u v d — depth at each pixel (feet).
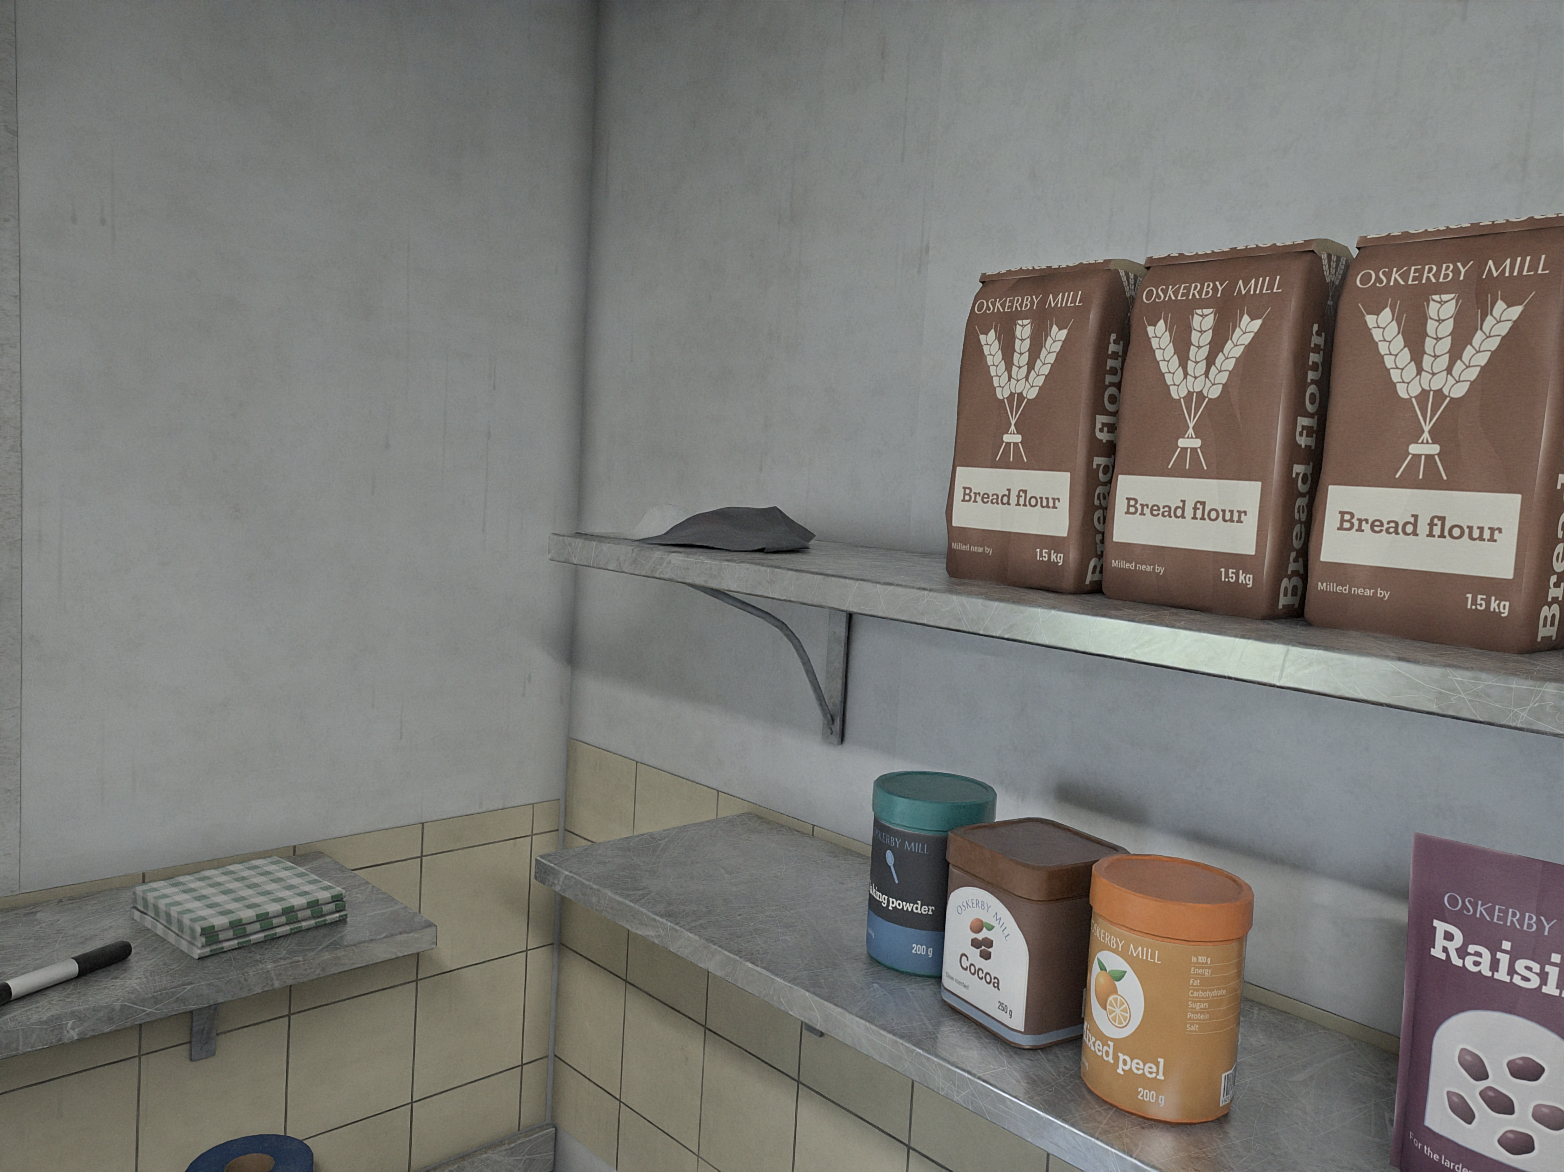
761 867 3.777
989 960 2.737
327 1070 4.635
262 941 3.686
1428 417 2.142
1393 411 2.188
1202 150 3.089
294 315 4.260
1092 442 2.643
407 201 4.490
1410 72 2.739
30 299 3.737
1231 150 3.035
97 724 3.982
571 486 5.092
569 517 5.101
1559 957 2.121
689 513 3.815
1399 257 2.199
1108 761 3.318
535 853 5.155
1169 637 2.212
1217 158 3.061
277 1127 4.529
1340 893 2.884
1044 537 2.708
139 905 3.807
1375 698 1.959
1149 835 3.235
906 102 3.782
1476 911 2.209
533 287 4.874
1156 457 2.509
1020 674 3.519
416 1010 4.859
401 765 4.710
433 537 4.697
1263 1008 2.980
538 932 5.209
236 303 4.129
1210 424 2.416
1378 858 2.820
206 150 4.021
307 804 4.477
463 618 4.820
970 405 2.857
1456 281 2.114
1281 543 2.342
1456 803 2.700
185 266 4.013
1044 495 2.708
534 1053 5.263
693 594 4.585
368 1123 4.774
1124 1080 2.432
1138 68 3.212
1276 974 2.999
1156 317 2.511
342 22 4.271
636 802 4.858
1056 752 3.437
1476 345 2.086
